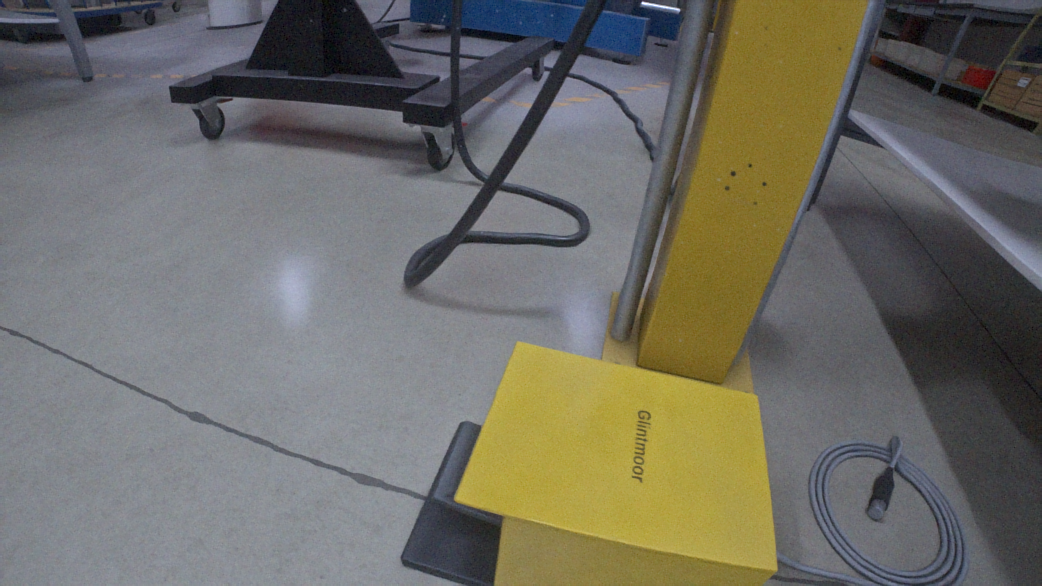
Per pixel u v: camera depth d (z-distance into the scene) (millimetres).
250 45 2094
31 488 352
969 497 439
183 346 523
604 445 324
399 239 747
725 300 485
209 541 352
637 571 286
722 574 269
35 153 967
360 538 379
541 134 1200
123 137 1061
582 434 330
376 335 574
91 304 559
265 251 692
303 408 478
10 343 484
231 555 347
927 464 476
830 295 742
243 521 373
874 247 913
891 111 2520
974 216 483
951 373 611
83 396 442
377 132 1124
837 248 883
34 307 539
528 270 711
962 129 2645
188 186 848
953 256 945
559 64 428
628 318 574
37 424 404
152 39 2437
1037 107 3308
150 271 629
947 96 4607
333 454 440
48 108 1275
